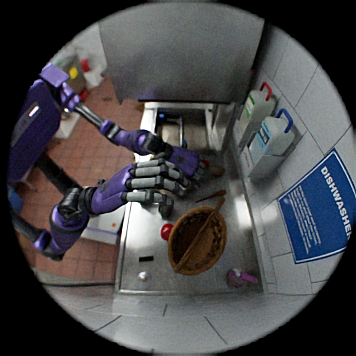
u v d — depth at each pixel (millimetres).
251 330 212
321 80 348
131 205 936
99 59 3382
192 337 210
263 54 633
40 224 1672
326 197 361
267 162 550
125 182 400
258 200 728
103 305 414
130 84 720
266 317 269
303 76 418
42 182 1984
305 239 426
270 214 626
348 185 294
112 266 1509
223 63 647
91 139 2456
